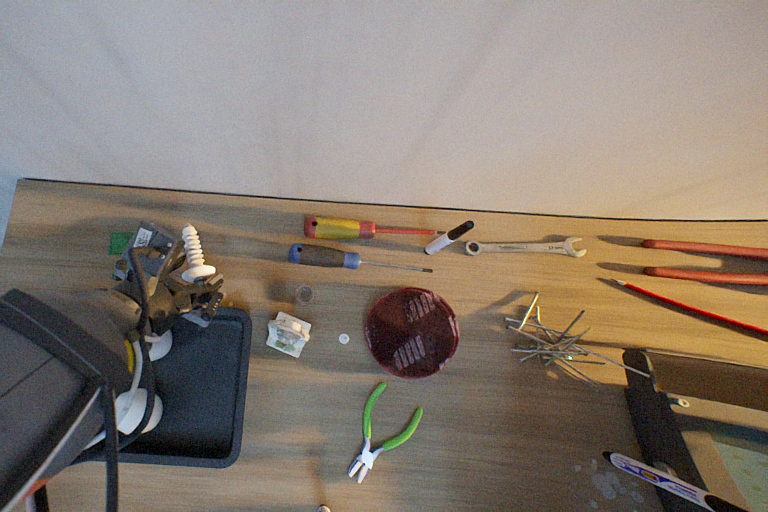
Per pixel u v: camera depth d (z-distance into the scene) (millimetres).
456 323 575
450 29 286
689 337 582
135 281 399
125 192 617
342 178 543
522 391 562
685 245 596
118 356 270
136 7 287
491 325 581
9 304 257
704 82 348
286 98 376
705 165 472
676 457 509
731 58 329
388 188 566
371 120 403
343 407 554
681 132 409
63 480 532
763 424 512
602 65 319
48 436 224
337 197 612
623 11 278
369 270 596
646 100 360
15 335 247
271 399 555
